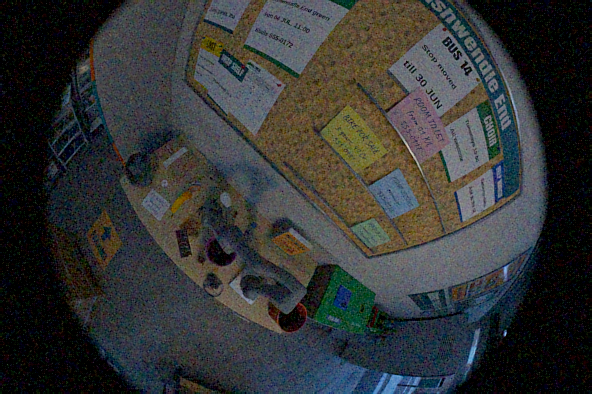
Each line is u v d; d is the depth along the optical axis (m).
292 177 0.518
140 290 0.646
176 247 0.514
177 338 0.620
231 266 0.629
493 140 0.100
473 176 0.186
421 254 0.450
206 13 0.189
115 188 0.796
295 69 0.281
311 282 0.849
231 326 1.011
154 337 0.457
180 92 0.526
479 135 0.130
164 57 0.323
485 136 0.117
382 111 0.246
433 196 0.281
